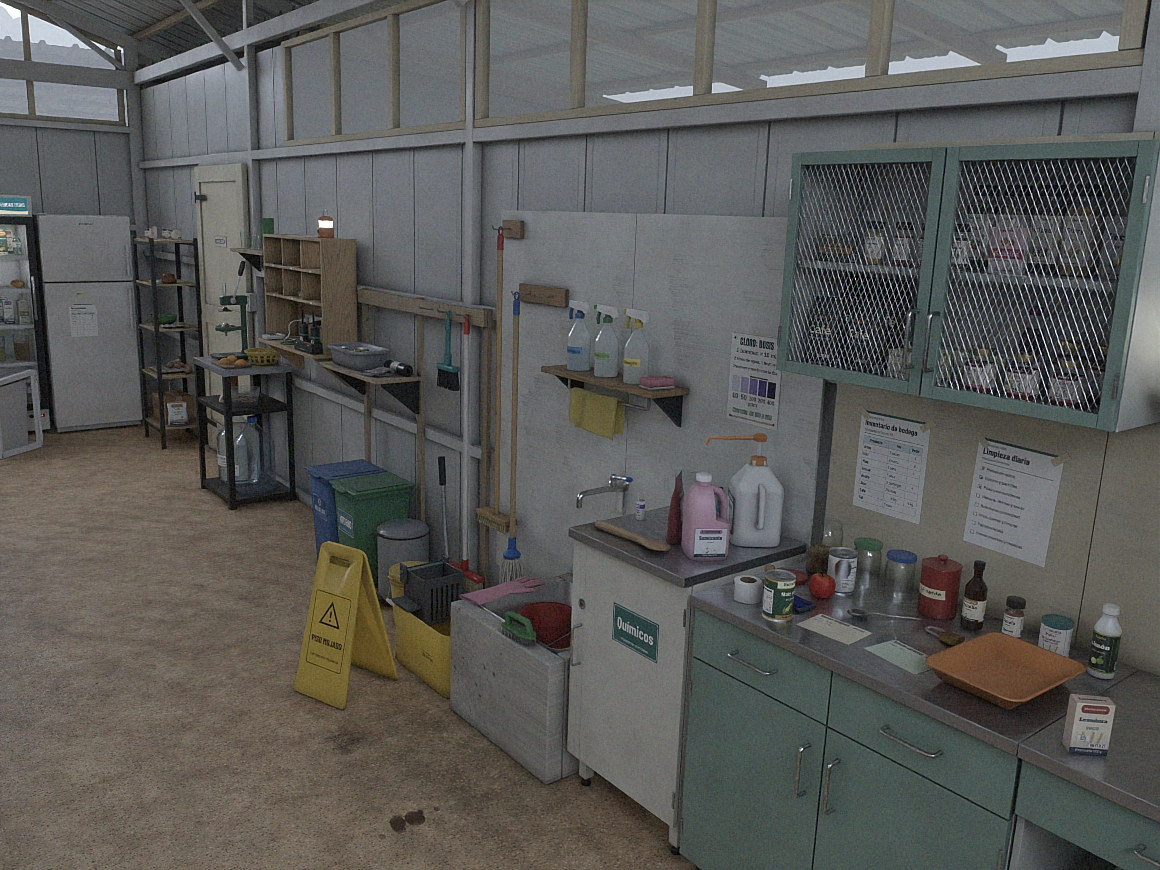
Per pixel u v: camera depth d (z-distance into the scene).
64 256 7.501
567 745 3.154
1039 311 2.170
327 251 5.033
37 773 3.142
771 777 2.394
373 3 4.729
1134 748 1.831
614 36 4.904
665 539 2.895
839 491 2.783
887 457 2.641
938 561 2.442
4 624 4.240
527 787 3.161
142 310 8.597
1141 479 2.124
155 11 7.439
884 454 2.648
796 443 2.889
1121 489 2.161
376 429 5.293
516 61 5.902
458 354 4.512
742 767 2.472
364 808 3.020
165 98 7.688
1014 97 2.267
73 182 8.108
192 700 3.645
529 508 4.069
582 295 3.626
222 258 6.772
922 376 2.194
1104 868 2.111
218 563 5.054
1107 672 2.106
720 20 4.547
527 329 3.935
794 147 2.851
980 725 1.902
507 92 6.615
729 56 5.380
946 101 2.403
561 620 3.653
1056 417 1.961
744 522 2.829
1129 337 1.847
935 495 2.537
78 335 7.672
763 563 2.784
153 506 5.971
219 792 3.077
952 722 1.949
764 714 2.390
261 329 6.459
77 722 3.461
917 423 2.555
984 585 2.337
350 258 5.119
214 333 7.096
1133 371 1.883
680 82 6.191
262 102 6.080
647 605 2.751
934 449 2.524
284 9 6.152
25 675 3.791
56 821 2.901
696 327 3.169
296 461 6.289
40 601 4.498
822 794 2.268
